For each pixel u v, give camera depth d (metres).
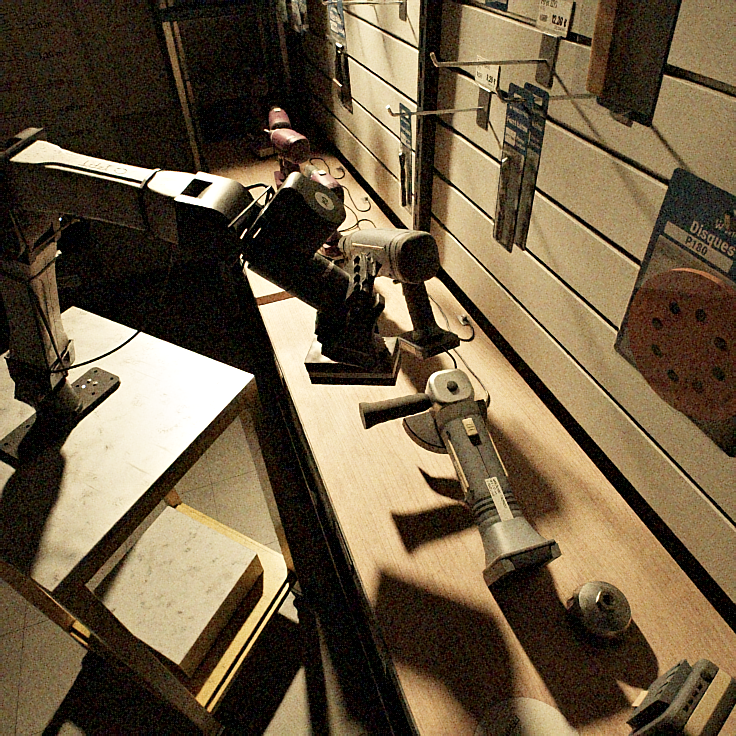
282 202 0.520
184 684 1.205
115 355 0.962
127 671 1.240
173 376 0.918
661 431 0.658
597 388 0.757
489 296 0.986
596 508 0.754
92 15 1.935
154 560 1.322
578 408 0.813
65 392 0.816
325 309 0.605
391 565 0.702
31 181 0.529
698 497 0.628
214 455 1.953
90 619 0.724
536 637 0.630
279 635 1.486
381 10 1.090
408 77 1.057
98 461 0.789
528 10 0.678
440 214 1.089
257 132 1.671
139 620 1.215
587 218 0.682
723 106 0.473
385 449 0.841
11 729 1.329
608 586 0.636
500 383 0.940
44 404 0.800
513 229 0.616
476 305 1.047
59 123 2.168
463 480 0.705
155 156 2.393
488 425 0.871
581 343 0.764
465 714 0.575
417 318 0.868
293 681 1.399
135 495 0.744
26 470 0.780
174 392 0.890
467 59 0.842
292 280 0.576
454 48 0.869
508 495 0.677
